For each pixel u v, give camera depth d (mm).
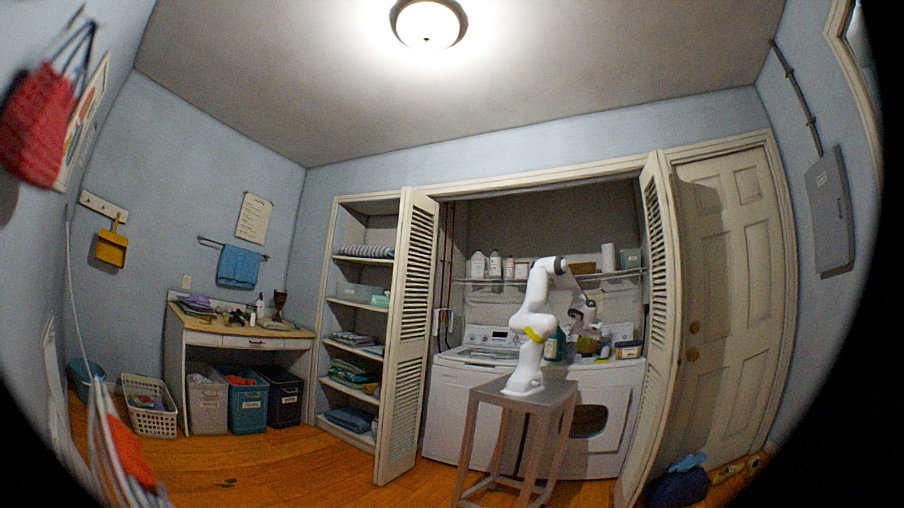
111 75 902
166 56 1385
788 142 647
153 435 605
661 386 634
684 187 1158
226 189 2128
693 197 1105
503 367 1453
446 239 2377
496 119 1826
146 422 622
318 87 1678
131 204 1385
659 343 827
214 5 1080
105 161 1236
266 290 2252
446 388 1547
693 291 917
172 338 1224
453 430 1362
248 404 1300
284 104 1869
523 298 2235
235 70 1543
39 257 341
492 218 2715
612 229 2062
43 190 221
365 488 903
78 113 563
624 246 1945
